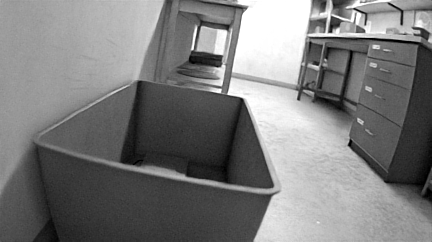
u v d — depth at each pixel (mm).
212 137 1208
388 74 1440
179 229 468
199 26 3222
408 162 1294
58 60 525
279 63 4450
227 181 1087
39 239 485
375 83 1605
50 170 445
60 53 526
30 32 387
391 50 1404
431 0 1303
